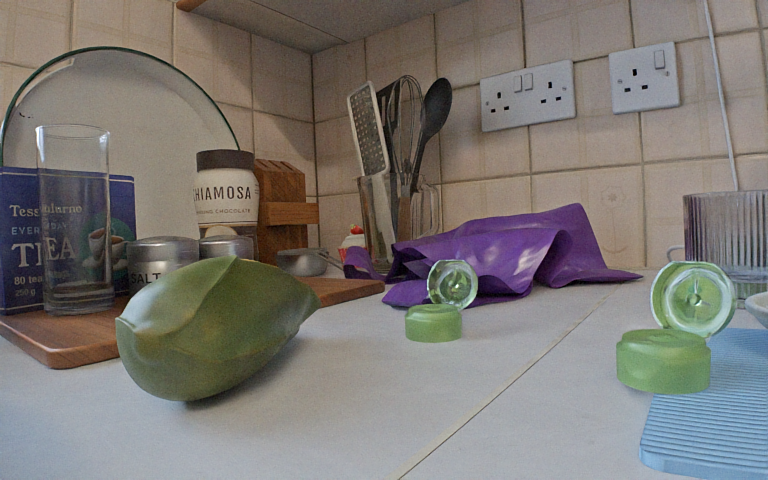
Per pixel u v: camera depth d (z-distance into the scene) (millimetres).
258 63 827
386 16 767
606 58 600
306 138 925
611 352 236
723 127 520
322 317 368
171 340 162
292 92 896
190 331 166
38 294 368
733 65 508
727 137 513
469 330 303
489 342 271
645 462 124
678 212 557
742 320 279
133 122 624
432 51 765
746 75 500
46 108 529
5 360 251
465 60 729
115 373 231
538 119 653
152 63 629
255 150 820
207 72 739
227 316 177
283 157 874
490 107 697
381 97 776
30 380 216
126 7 624
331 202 923
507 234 465
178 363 163
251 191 580
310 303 283
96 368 240
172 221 653
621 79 582
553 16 640
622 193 598
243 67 800
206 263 199
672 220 562
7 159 486
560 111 634
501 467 131
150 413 178
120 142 605
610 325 296
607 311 340
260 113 831
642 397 173
